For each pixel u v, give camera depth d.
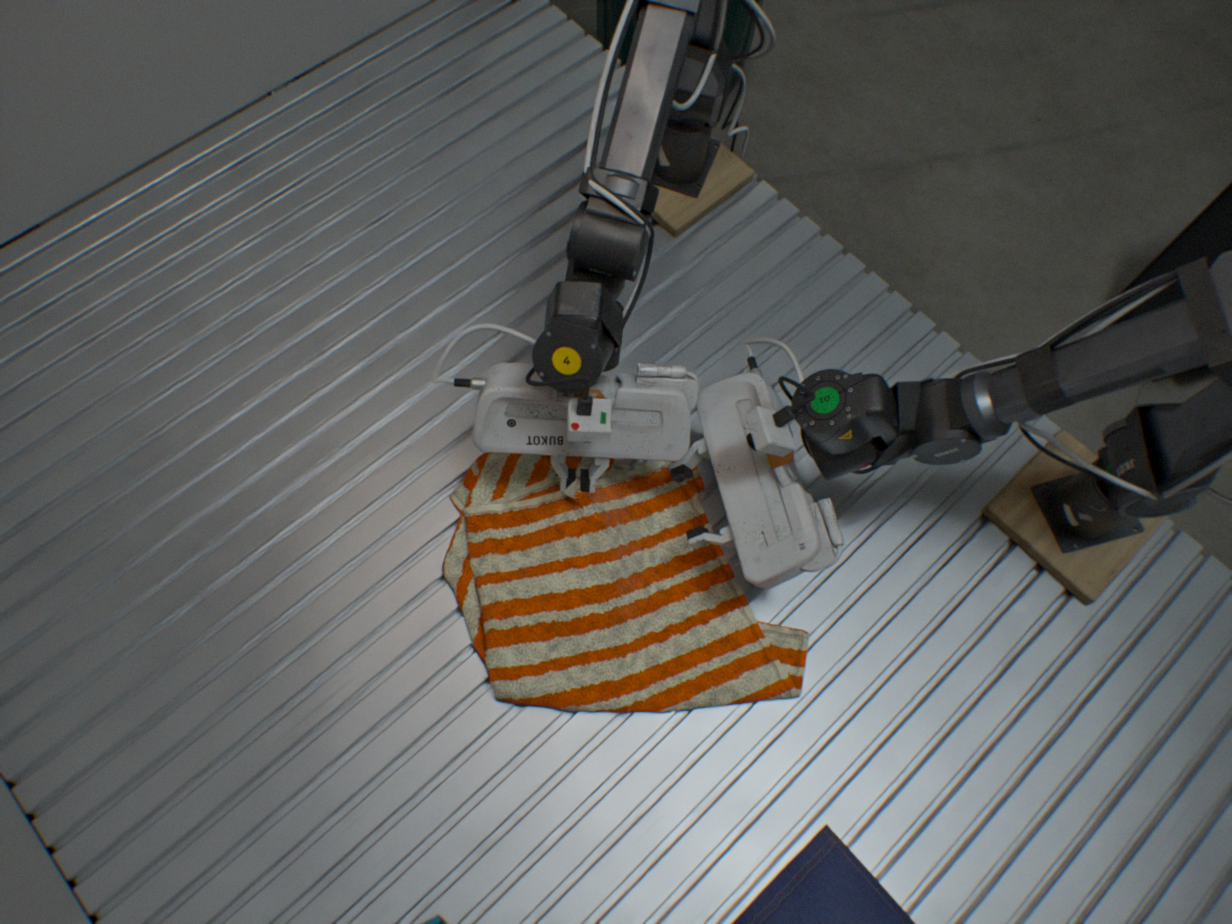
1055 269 2.193
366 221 1.076
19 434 0.947
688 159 1.051
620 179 0.695
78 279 1.028
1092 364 0.646
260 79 1.129
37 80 0.938
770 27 0.855
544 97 1.167
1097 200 2.286
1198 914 0.812
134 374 0.981
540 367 0.710
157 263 1.041
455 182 1.105
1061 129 2.380
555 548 0.859
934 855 0.815
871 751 0.861
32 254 1.042
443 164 1.116
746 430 0.827
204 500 0.925
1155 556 0.949
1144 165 2.340
